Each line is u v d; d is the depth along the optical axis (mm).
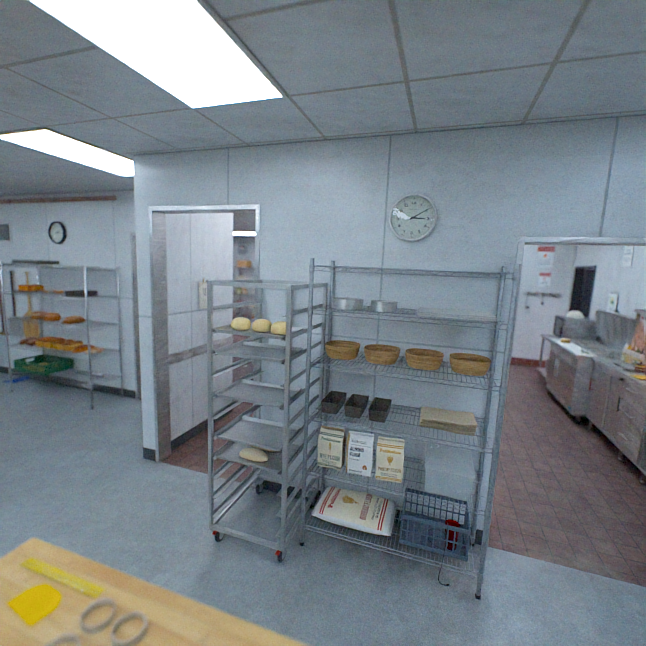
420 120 2115
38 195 5022
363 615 1952
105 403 4705
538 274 7332
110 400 4813
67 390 5116
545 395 5723
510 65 1528
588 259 6421
